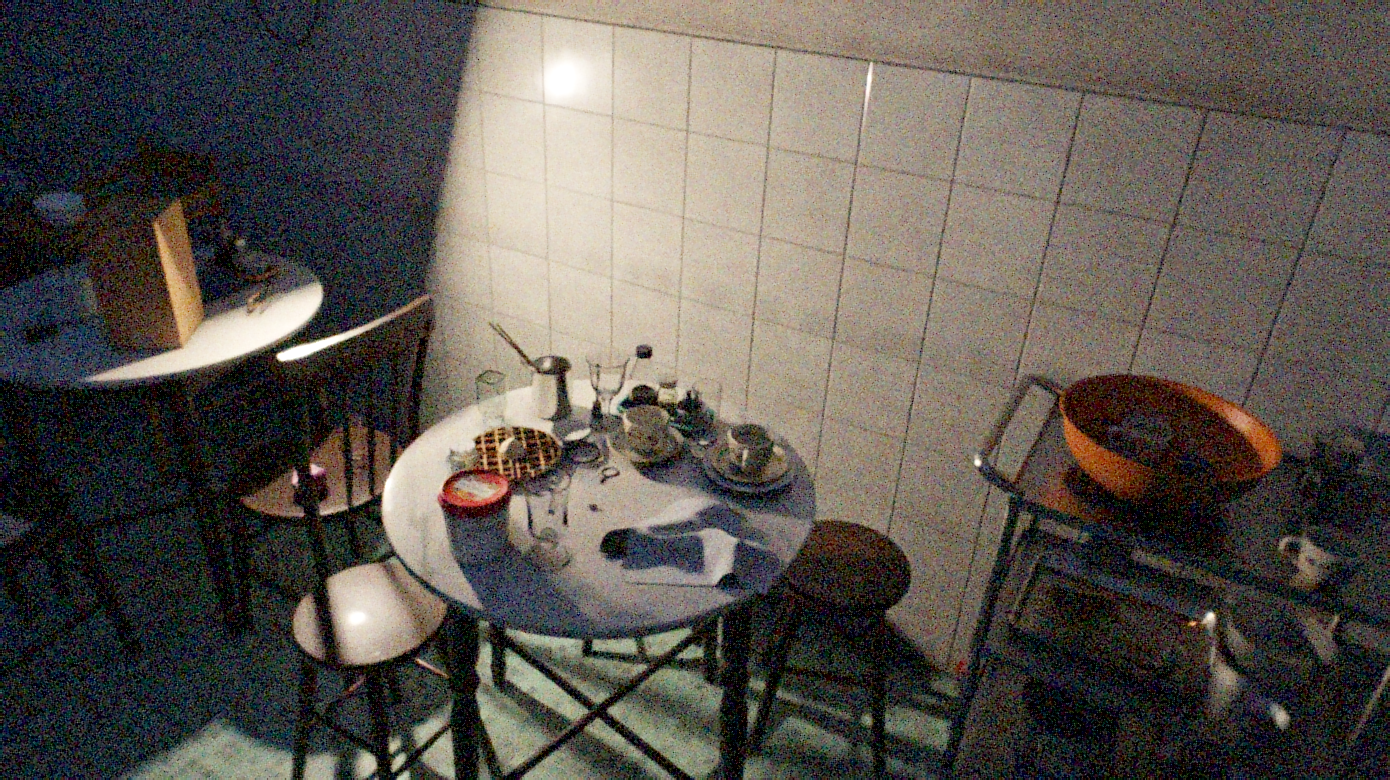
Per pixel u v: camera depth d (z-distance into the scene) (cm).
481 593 144.0
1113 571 195.4
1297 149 155.8
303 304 230.5
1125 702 164.5
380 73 253.0
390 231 275.5
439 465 173.2
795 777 207.3
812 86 193.6
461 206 257.1
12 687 219.6
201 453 214.9
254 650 232.8
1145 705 164.1
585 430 183.3
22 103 350.1
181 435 209.7
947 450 210.9
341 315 302.9
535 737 213.6
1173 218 169.2
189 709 216.3
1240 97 157.4
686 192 219.0
